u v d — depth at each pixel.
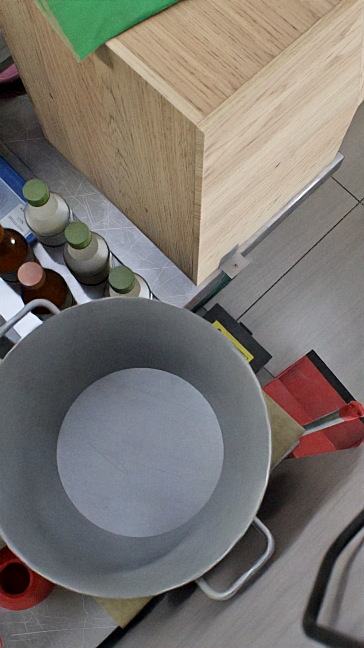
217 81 0.575
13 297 1.018
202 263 0.926
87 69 0.674
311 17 0.592
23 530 0.549
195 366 0.674
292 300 1.895
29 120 1.094
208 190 0.692
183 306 1.012
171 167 0.697
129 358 0.715
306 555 0.466
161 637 0.671
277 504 0.786
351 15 0.611
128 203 0.969
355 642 0.233
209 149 0.600
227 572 0.676
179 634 0.606
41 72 0.815
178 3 0.596
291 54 0.582
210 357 0.615
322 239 1.940
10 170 1.061
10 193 1.056
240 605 0.504
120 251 1.035
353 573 0.349
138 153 0.751
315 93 0.715
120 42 0.587
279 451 0.731
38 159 1.076
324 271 1.915
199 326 0.566
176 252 0.960
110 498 0.715
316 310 1.887
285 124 0.719
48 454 0.700
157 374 0.749
